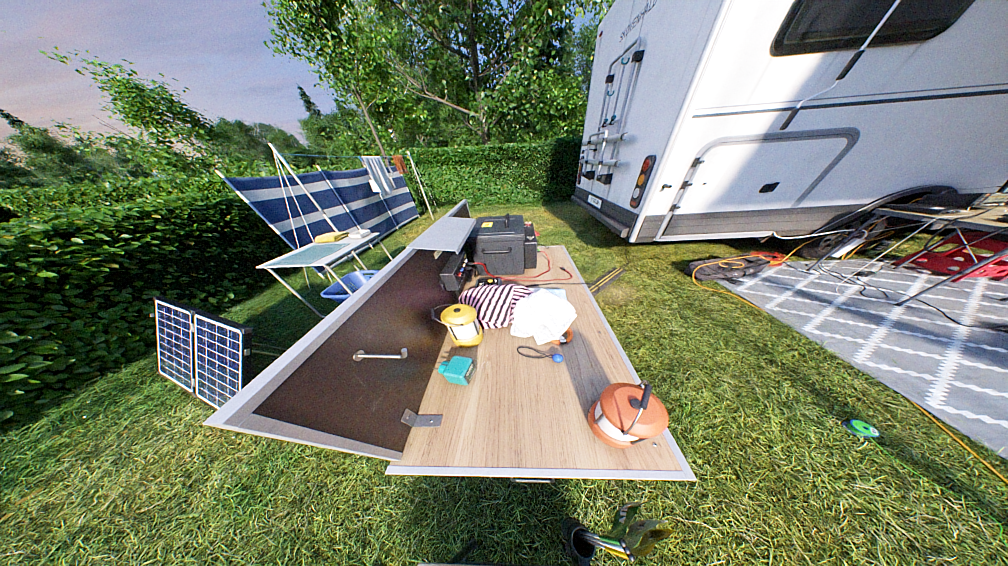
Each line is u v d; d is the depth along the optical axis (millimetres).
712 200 1633
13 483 898
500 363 528
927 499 707
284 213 2032
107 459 962
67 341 1214
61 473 924
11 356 1075
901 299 1535
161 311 1268
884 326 1333
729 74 1144
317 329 243
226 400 1073
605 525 702
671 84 1329
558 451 365
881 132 1316
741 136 1336
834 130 1306
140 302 1475
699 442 868
